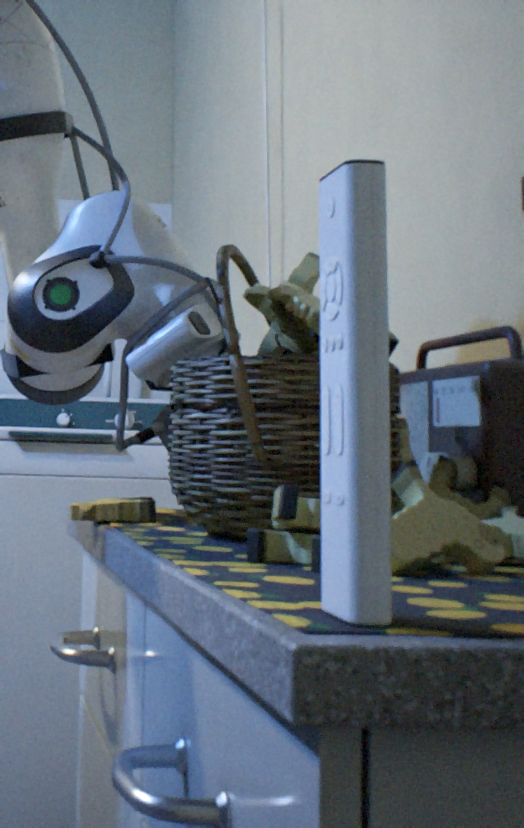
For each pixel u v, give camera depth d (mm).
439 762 386
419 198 1241
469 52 1126
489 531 598
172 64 2750
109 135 2721
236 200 2075
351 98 1472
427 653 376
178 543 729
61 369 982
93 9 2759
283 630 403
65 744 1845
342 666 374
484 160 1086
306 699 373
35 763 1840
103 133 1062
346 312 425
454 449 854
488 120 1080
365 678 374
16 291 964
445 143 1177
